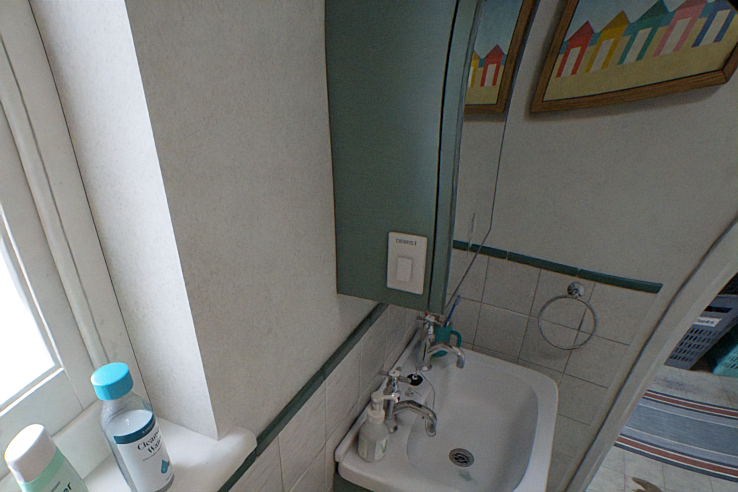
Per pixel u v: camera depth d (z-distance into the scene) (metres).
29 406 0.428
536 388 0.950
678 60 0.611
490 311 1.141
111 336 0.467
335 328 0.691
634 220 0.764
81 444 0.485
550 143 0.770
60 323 0.424
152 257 0.379
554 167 0.794
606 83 0.664
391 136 0.435
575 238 0.860
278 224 0.462
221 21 0.281
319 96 0.430
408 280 0.543
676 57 0.610
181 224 0.348
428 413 0.825
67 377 0.457
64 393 0.460
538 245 0.932
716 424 1.771
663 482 1.584
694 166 0.673
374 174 0.484
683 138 0.661
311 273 0.564
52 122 0.307
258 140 0.380
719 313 1.868
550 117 0.742
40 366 0.442
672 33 0.600
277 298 0.516
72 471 0.374
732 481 1.527
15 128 0.287
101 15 0.232
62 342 0.434
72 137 0.327
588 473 1.217
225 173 0.364
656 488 1.570
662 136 0.672
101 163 0.332
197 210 0.356
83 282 0.410
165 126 0.289
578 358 1.038
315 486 0.846
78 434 0.477
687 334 2.005
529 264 0.972
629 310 0.870
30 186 0.328
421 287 0.547
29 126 0.293
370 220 0.533
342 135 0.469
